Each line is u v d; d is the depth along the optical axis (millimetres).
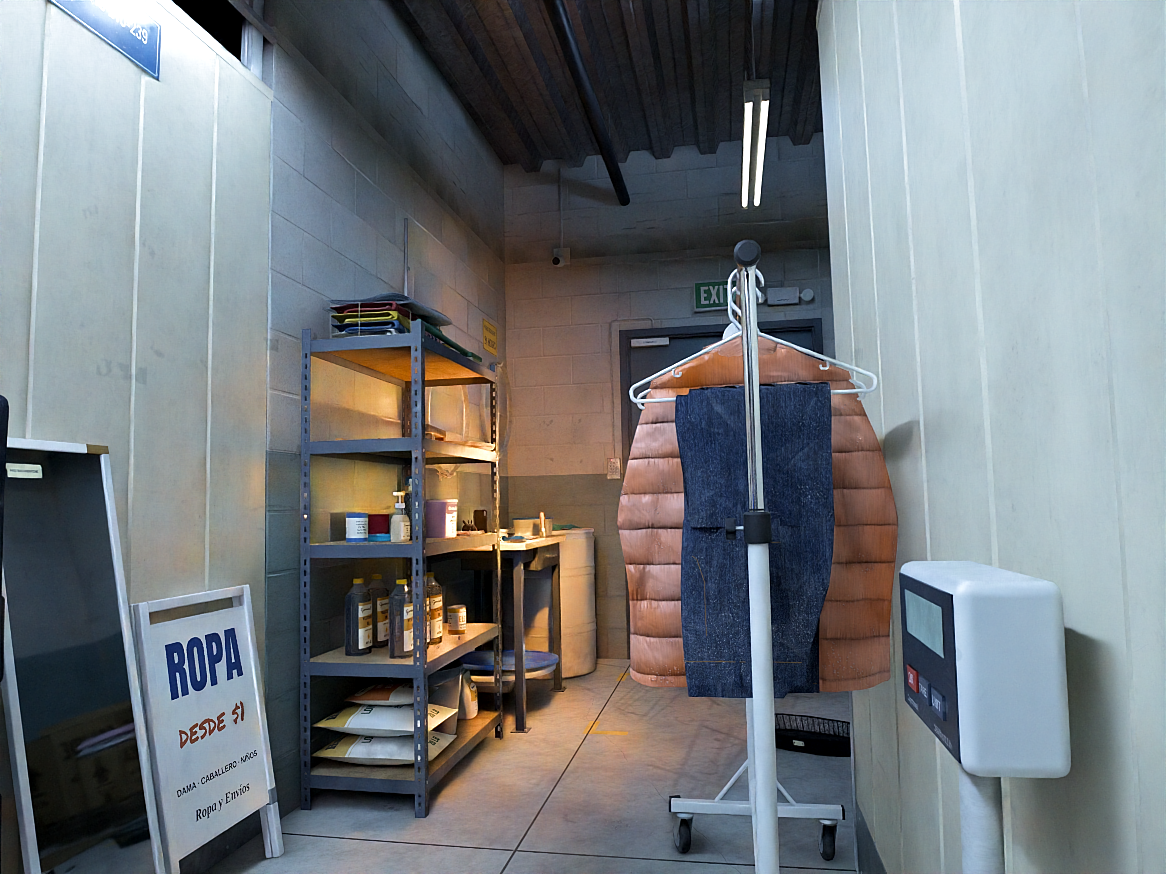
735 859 2207
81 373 1825
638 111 4806
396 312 2788
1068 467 717
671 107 4764
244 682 2270
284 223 2713
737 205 5191
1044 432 770
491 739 3411
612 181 4896
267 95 2628
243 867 2208
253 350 2511
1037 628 640
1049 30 713
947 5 1022
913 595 805
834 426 1401
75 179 1822
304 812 2613
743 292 1253
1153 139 547
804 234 5092
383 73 3566
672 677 1417
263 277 2579
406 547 2633
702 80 4324
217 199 2351
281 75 2719
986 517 957
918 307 1256
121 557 1845
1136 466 592
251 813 2188
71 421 1792
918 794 1366
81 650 1683
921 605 771
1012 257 836
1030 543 816
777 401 1306
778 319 5085
